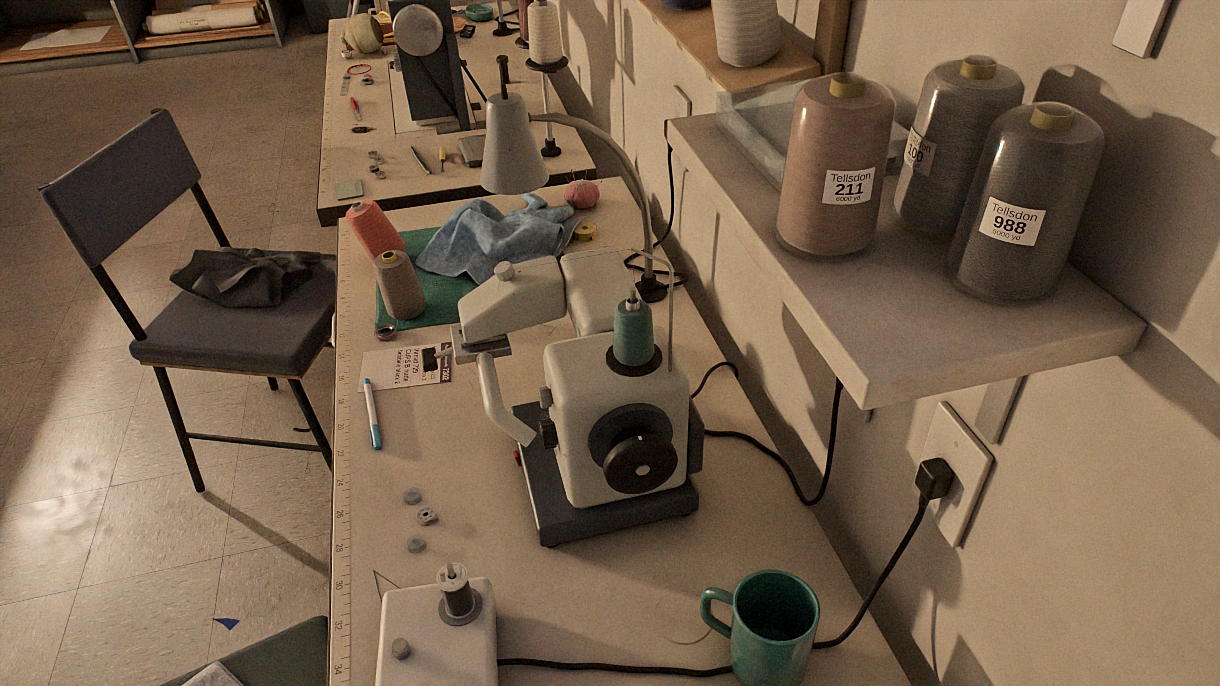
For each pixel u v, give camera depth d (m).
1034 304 0.475
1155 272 0.449
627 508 0.894
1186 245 0.427
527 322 0.973
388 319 1.242
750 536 0.907
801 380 0.970
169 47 4.387
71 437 2.133
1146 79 0.432
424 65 1.690
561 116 0.999
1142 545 0.495
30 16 4.576
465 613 0.777
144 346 1.655
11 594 1.758
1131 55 0.438
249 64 4.304
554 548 0.902
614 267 0.954
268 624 1.685
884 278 0.500
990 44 0.544
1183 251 0.429
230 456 2.064
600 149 1.891
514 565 0.885
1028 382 0.570
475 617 0.777
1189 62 0.406
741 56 0.743
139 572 1.795
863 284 0.495
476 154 1.648
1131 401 0.483
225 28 4.476
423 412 1.079
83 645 1.658
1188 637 0.474
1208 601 0.455
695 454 0.891
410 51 1.634
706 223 1.216
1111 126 0.460
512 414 1.016
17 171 3.375
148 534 1.876
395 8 1.621
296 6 4.930
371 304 1.274
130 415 2.193
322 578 1.770
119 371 2.340
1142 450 0.481
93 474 2.028
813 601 0.736
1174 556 0.473
